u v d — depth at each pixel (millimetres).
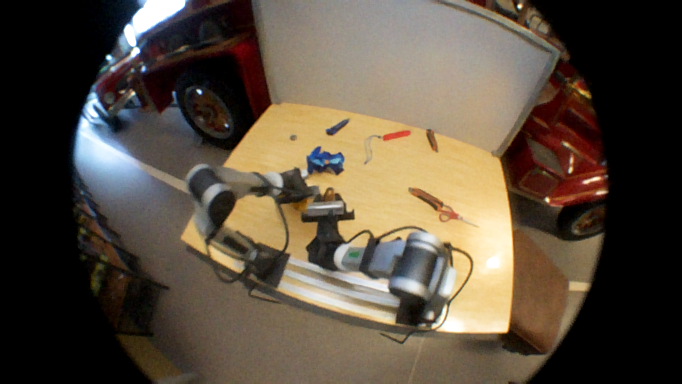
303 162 910
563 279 734
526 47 448
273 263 616
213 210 285
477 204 793
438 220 757
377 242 364
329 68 909
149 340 851
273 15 700
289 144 972
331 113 1101
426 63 737
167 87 1706
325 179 860
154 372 564
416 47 692
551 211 1604
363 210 784
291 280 642
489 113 795
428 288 276
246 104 1495
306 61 902
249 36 1090
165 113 2672
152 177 1873
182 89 1390
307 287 631
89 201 1517
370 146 963
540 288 741
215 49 951
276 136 1005
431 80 796
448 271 291
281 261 651
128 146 2279
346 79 939
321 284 622
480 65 632
